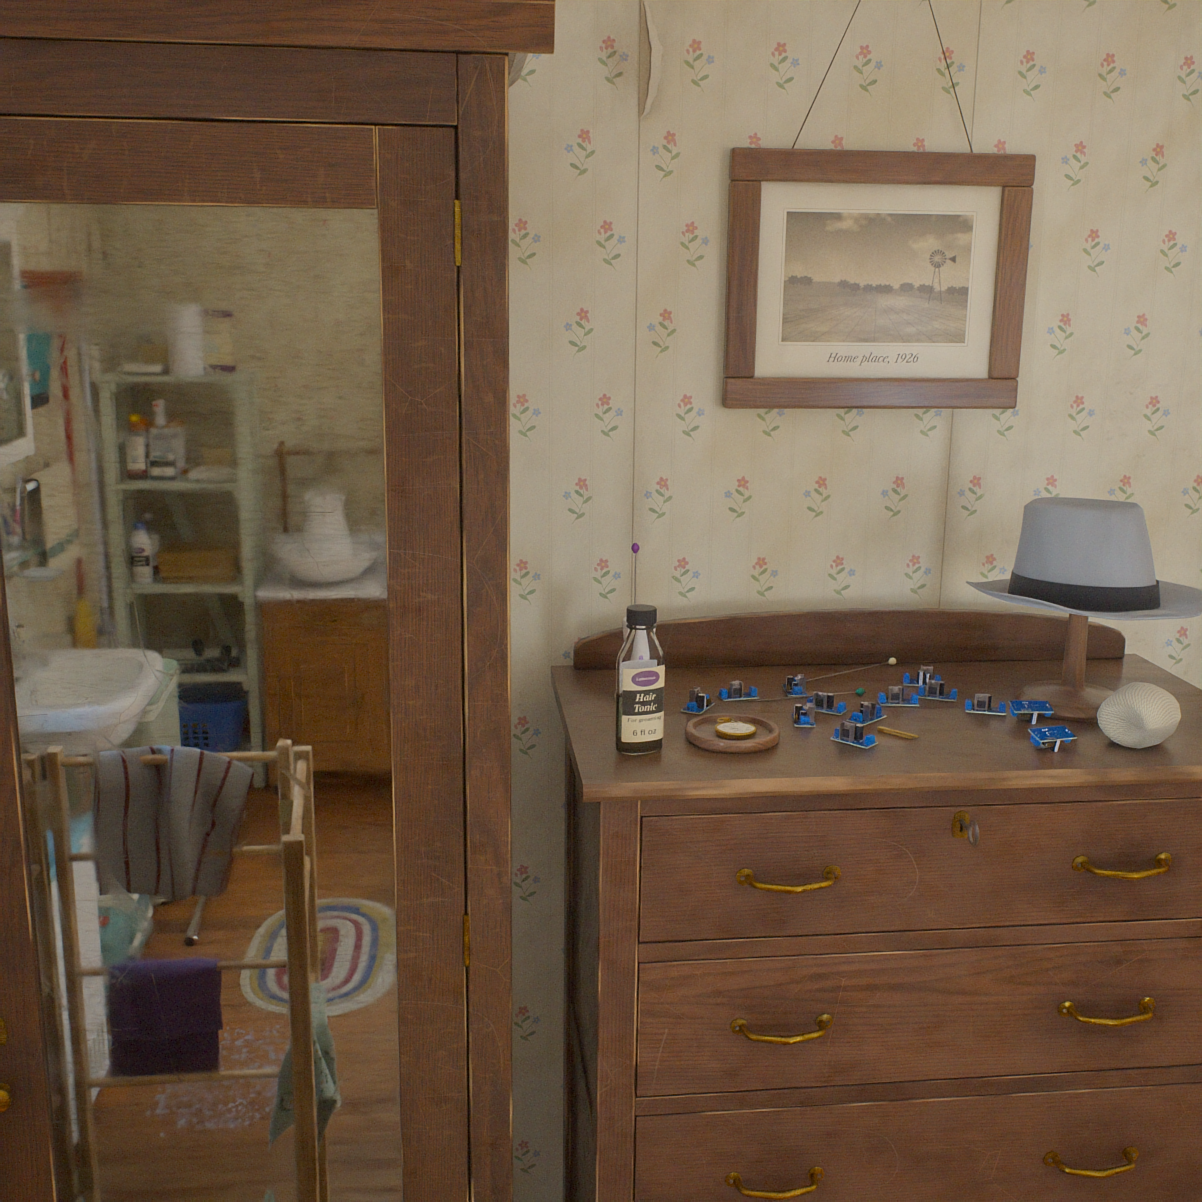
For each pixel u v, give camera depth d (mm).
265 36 1147
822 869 1508
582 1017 1810
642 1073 1539
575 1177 1954
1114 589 1589
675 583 1924
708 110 1784
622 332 1836
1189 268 1908
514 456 1857
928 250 1843
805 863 1504
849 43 1785
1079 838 1536
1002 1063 1592
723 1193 1588
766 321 1839
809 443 1901
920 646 1903
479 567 1280
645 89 1766
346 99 1176
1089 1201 1650
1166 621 2026
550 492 1874
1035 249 1876
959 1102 1597
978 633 1908
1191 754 1550
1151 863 1555
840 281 1838
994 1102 1603
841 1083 1573
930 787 1481
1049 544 1631
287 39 1149
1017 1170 1628
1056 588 1619
